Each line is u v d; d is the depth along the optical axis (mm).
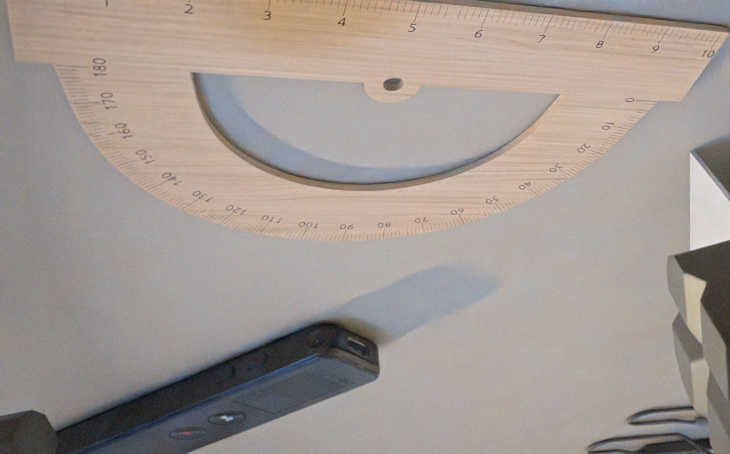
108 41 110
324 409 236
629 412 300
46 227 142
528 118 146
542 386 258
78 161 130
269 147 138
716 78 149
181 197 141
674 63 140
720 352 77
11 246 144
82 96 117
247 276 169
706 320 79
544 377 252
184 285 166
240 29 114
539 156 154
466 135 146
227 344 191
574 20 127
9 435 77
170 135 128
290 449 257
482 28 124
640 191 175
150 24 109
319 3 113
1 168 128
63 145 126
